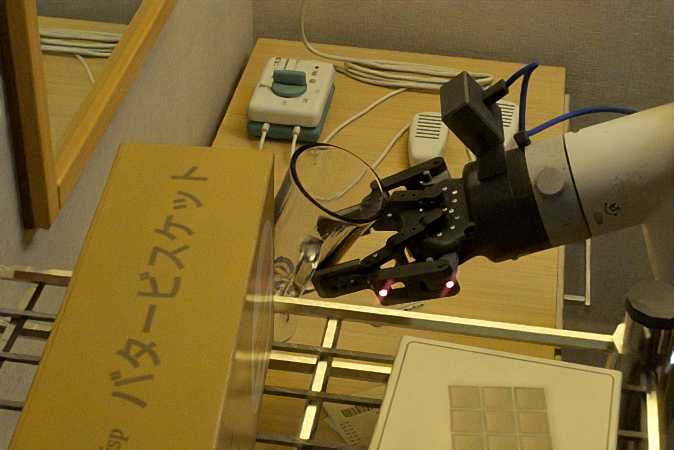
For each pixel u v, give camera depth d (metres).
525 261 1.249
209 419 0.320
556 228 0.930
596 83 1.586
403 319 0.472
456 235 0.942
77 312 0.351
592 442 0.407
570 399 0.422
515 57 1.583
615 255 1.722
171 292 0.358
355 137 1.415
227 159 0.411
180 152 0.414
